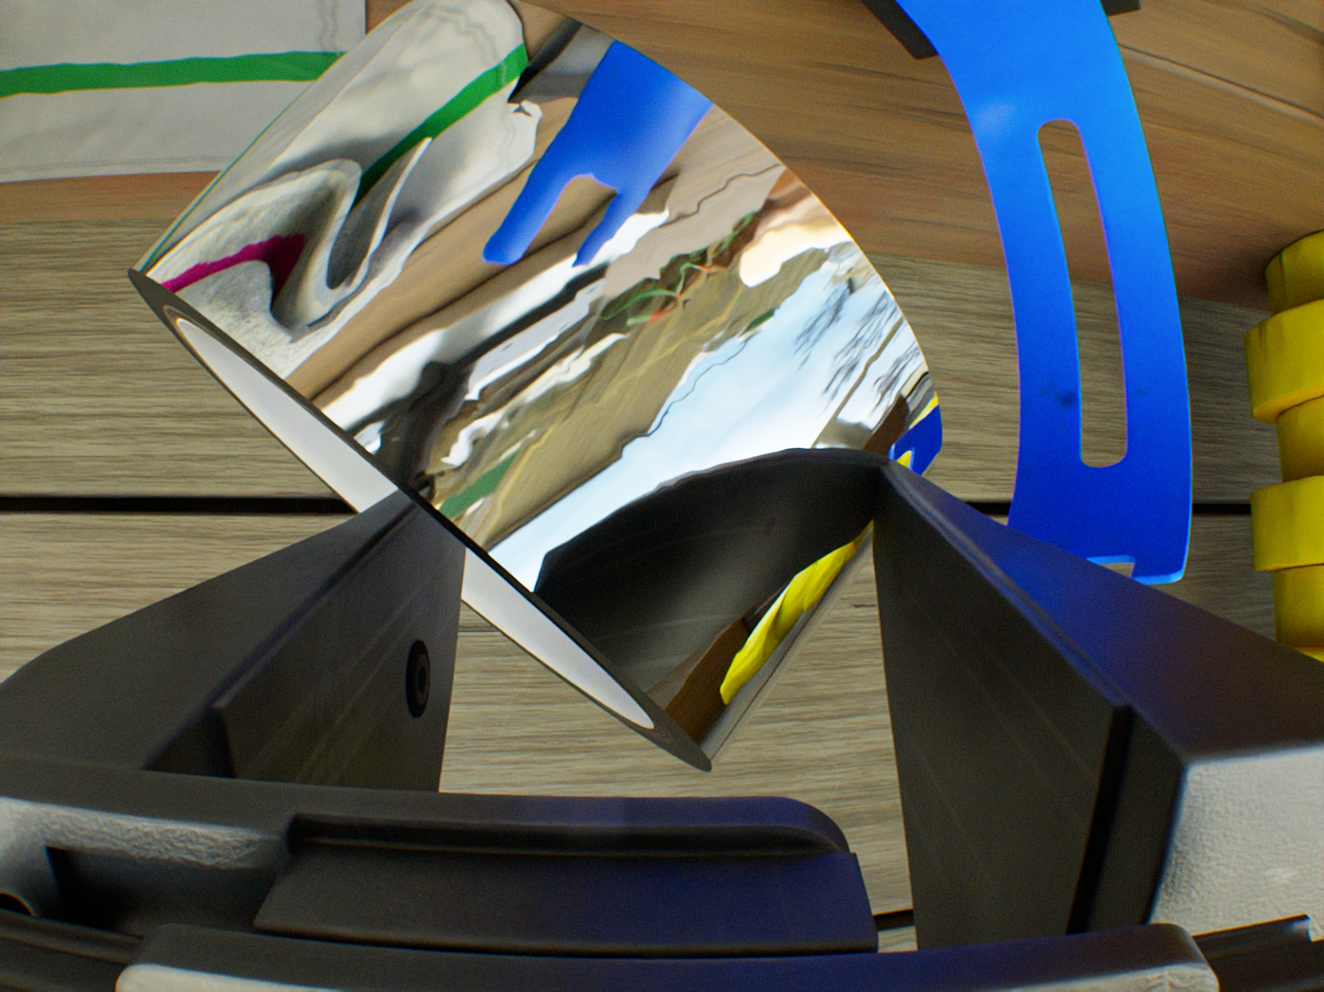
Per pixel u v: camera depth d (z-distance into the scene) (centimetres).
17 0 17.5
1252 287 39.5
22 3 17.6
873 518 13.3
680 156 10.9
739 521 11.4
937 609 10.3
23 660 29.6
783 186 11.2
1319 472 32.9
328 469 18.9
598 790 34.0
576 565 10.5
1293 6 18.6
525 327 10.3
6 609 29.6
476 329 10.3
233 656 7.2
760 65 23.8
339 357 10.1
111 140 24.9
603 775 34.1
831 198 32.2
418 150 10.8
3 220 29.2
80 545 30.5
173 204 30.0
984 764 8.9
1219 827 5.7
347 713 8.9
